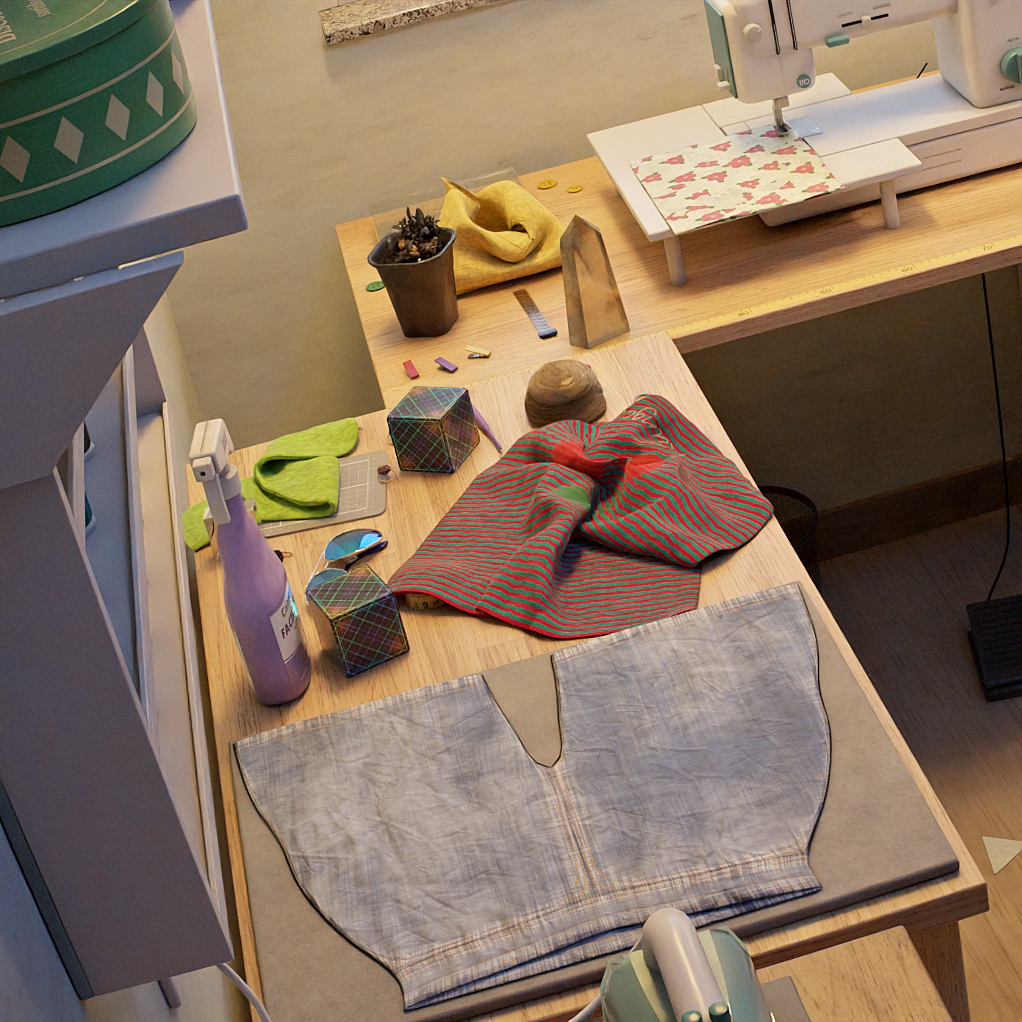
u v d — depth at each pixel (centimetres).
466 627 204.4
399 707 191.8
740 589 202.1
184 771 125.0
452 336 266.9
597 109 310.4
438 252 265.3
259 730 195.6
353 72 299.5
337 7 303.1
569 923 163.8
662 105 312.5
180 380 292.5
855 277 261.8
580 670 192.4
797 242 272.8
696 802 174.0
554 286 274.0
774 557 205.7
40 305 93.2
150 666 113.7
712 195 267.2
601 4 303.8
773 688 185.3
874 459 346.2
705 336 257.4
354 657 199.9
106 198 97.3
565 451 219.0
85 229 94.5
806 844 167.6
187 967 111.8
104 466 132.9
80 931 109.3
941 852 164.5
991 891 278.2
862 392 340.5
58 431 95.9
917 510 350.9
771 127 282.6
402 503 226.2
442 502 225.0
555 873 169.3
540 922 164.4
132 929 110.0
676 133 287.4
